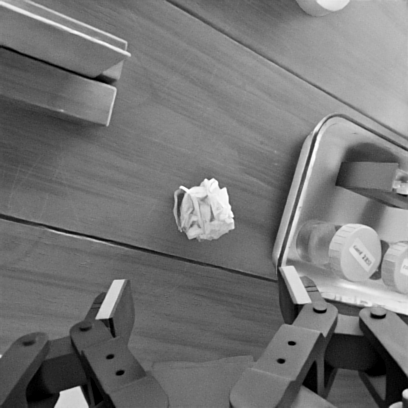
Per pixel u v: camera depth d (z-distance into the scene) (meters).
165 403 0.100
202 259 0.348
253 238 0.370
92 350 0.128
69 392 0.306
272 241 0.381
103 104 0.262
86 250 0.301
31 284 0.286
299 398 0.110
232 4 0.332
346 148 0.407
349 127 0.369
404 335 0.131
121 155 0.304
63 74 0.249
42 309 0.291
